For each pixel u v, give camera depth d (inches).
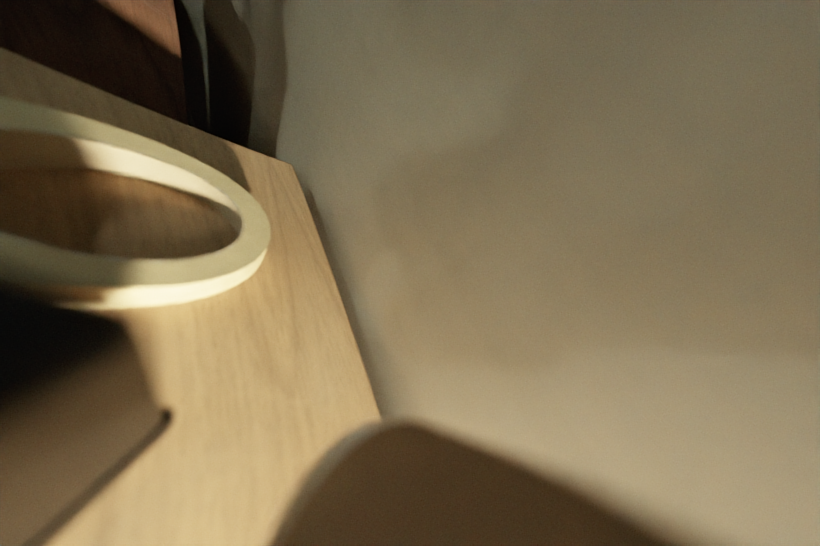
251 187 7.85
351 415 6.02
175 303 5.11
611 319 3.59
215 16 17.27
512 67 4.40
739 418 3.05
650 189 3.30
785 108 2.83
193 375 4.71
